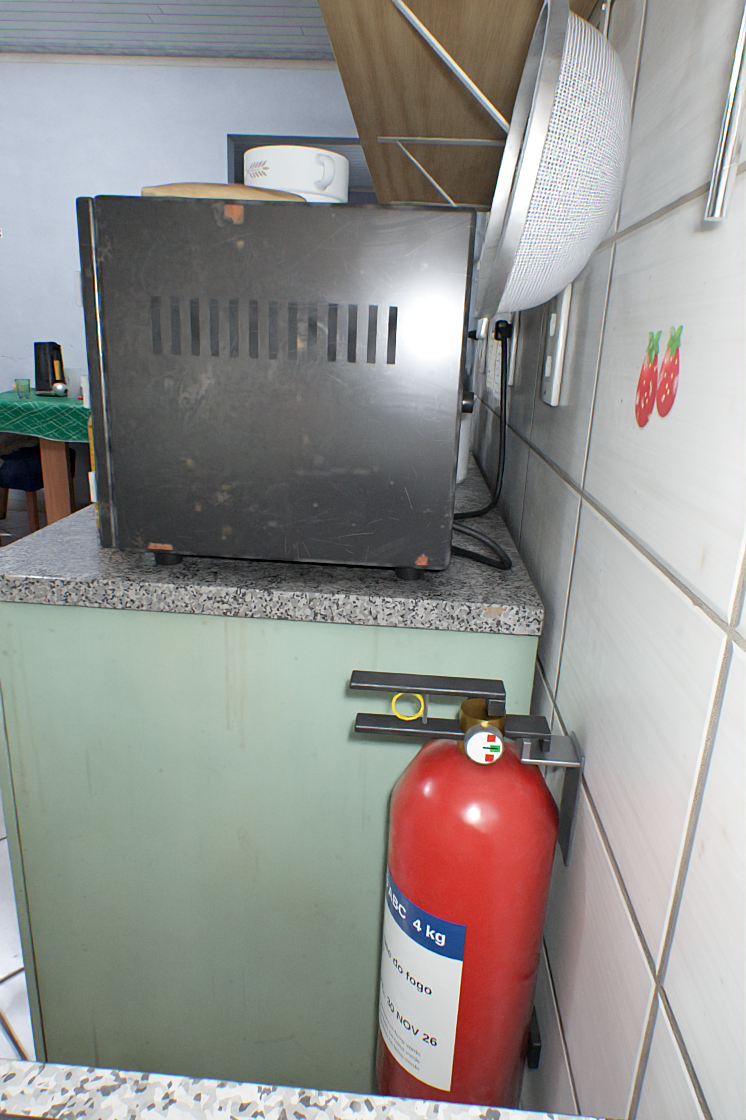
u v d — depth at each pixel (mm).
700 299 365
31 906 836
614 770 462
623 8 554
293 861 792
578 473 612
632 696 435
